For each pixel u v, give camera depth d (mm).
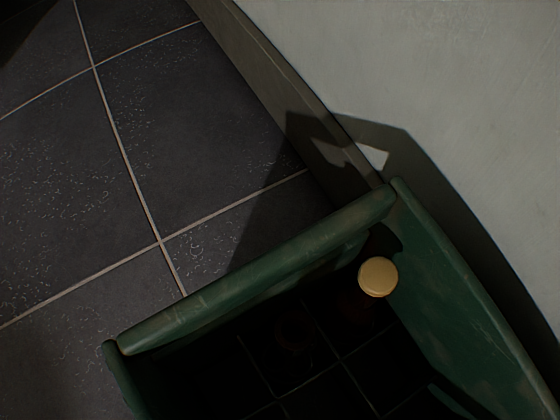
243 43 563
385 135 382
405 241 295
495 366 250
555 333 260
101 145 582
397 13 275
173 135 591
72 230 519
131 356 225
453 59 249
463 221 327
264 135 593
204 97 624
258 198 548
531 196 239
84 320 466
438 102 288
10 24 749
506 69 211
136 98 624
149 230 523
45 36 713
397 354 428
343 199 505
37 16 753
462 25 225
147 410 207
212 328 302
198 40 687
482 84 236
